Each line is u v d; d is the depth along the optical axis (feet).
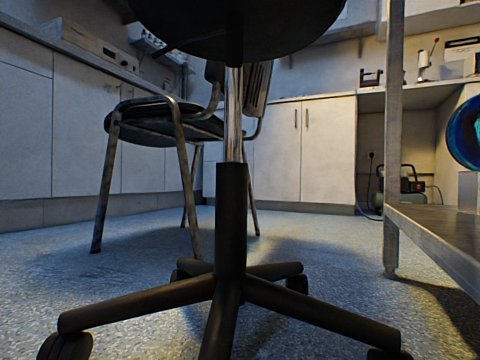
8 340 1.254
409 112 7.054
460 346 1.276
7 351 1.175
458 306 1.691
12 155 3.475
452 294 1.872
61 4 5.789
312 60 8.252
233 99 1.200
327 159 6.147
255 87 2.887
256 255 2.776
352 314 1.040
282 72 8.658
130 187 5.366
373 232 4.139
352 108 5.920
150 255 2.690
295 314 1.080
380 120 7.345
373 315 1.556
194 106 2.423
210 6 1.174
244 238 1.207
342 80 7.883
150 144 3.571
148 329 1.368
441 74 6.865
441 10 6.096
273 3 1.147
